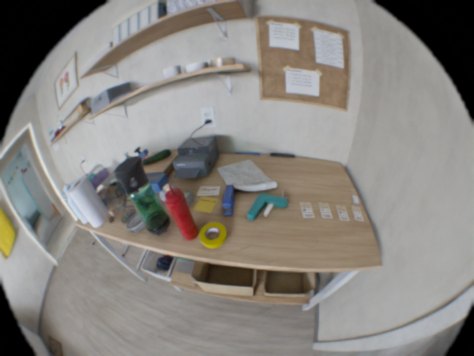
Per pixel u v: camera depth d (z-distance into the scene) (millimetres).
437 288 126
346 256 427
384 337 255
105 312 986
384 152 431
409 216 307
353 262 408
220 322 1040
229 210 581
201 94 677
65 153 1019
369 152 547
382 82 297
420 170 242
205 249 488
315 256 443
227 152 924
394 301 295
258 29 370
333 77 480
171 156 825
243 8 260
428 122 152
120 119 785
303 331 931
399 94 234
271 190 655
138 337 887
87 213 511
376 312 371
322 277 1069
